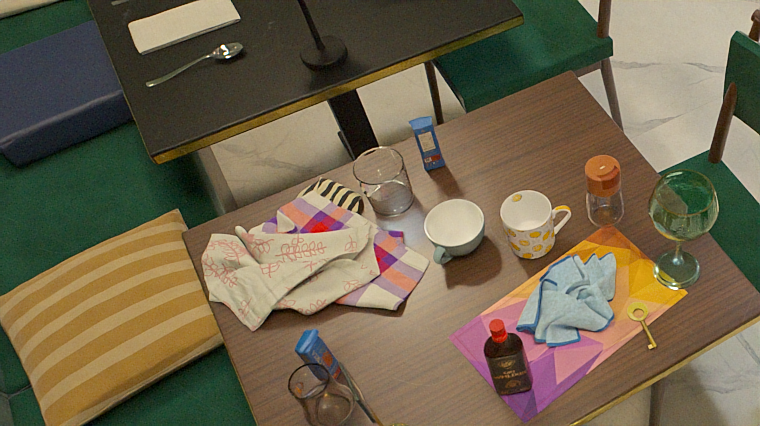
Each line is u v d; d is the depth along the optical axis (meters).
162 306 1.430
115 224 1.648
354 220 1.299
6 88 1.739
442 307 1.237
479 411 1.142
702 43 2.709
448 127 1.448
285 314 1.222
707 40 2.718
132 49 1.539
